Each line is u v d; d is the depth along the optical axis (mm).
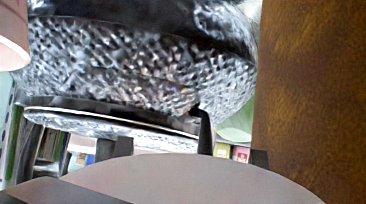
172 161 135
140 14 247
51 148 478
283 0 199
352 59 179
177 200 122
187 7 255
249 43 276
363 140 175
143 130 263
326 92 182
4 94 3955
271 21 205
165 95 259
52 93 268
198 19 256
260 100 206
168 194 124
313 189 180
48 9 253
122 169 133
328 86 182
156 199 123
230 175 132
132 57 249
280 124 192
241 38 271
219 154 7031
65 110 263
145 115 264
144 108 263
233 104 285
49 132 477
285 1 198
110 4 248
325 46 184
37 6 256
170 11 251
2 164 3212
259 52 215
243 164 139
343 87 179
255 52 281
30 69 266
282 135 191
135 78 253
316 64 185
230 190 127
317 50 185
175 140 272
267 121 199
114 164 136
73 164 3987
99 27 245
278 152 191
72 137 1945
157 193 124
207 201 123
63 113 264
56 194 121
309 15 189
